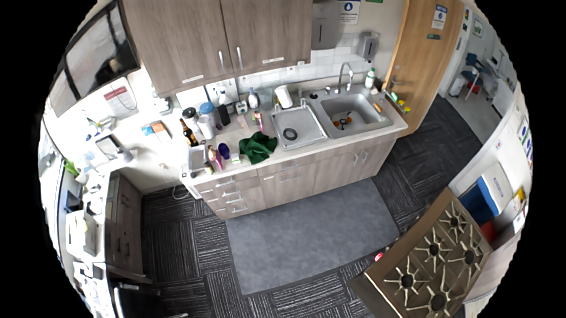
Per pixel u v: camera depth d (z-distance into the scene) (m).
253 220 2.099
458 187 2.056
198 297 1.654
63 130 1.142
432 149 2.549
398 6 1.287
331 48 1.415
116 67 0.974
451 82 2.893
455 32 1.379
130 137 1.581
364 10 1.296
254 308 1.618
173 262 1.836
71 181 1.413
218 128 1.562
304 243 1.957
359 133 1.516
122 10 0.780
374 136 1.525
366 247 1.902
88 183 1.528
